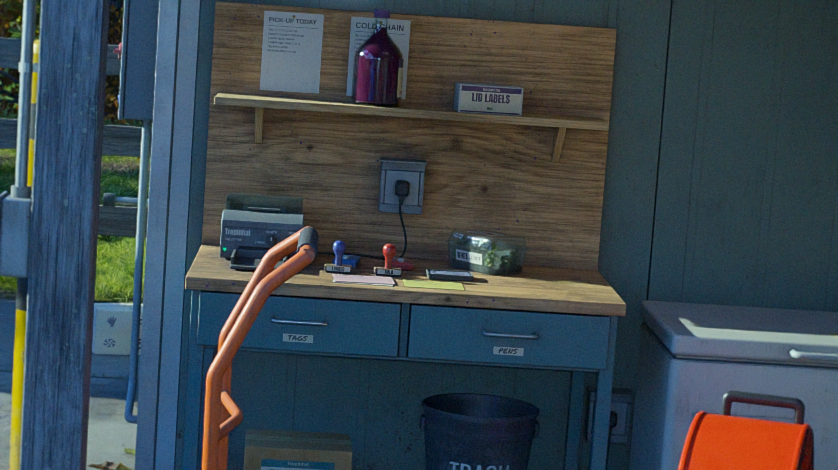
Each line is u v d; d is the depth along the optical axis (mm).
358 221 5401
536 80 5371
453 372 5490
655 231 5462
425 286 4928
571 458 5448
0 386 7811
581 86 5377
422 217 5405
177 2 5341
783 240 5477
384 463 5514
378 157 5382
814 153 5451
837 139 5448
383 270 5051
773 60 5417
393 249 5052
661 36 5399
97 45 3049
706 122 5431
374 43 5235
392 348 4881
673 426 4894
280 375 5474
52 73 3052
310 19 5331
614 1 5381
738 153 5444
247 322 3187
